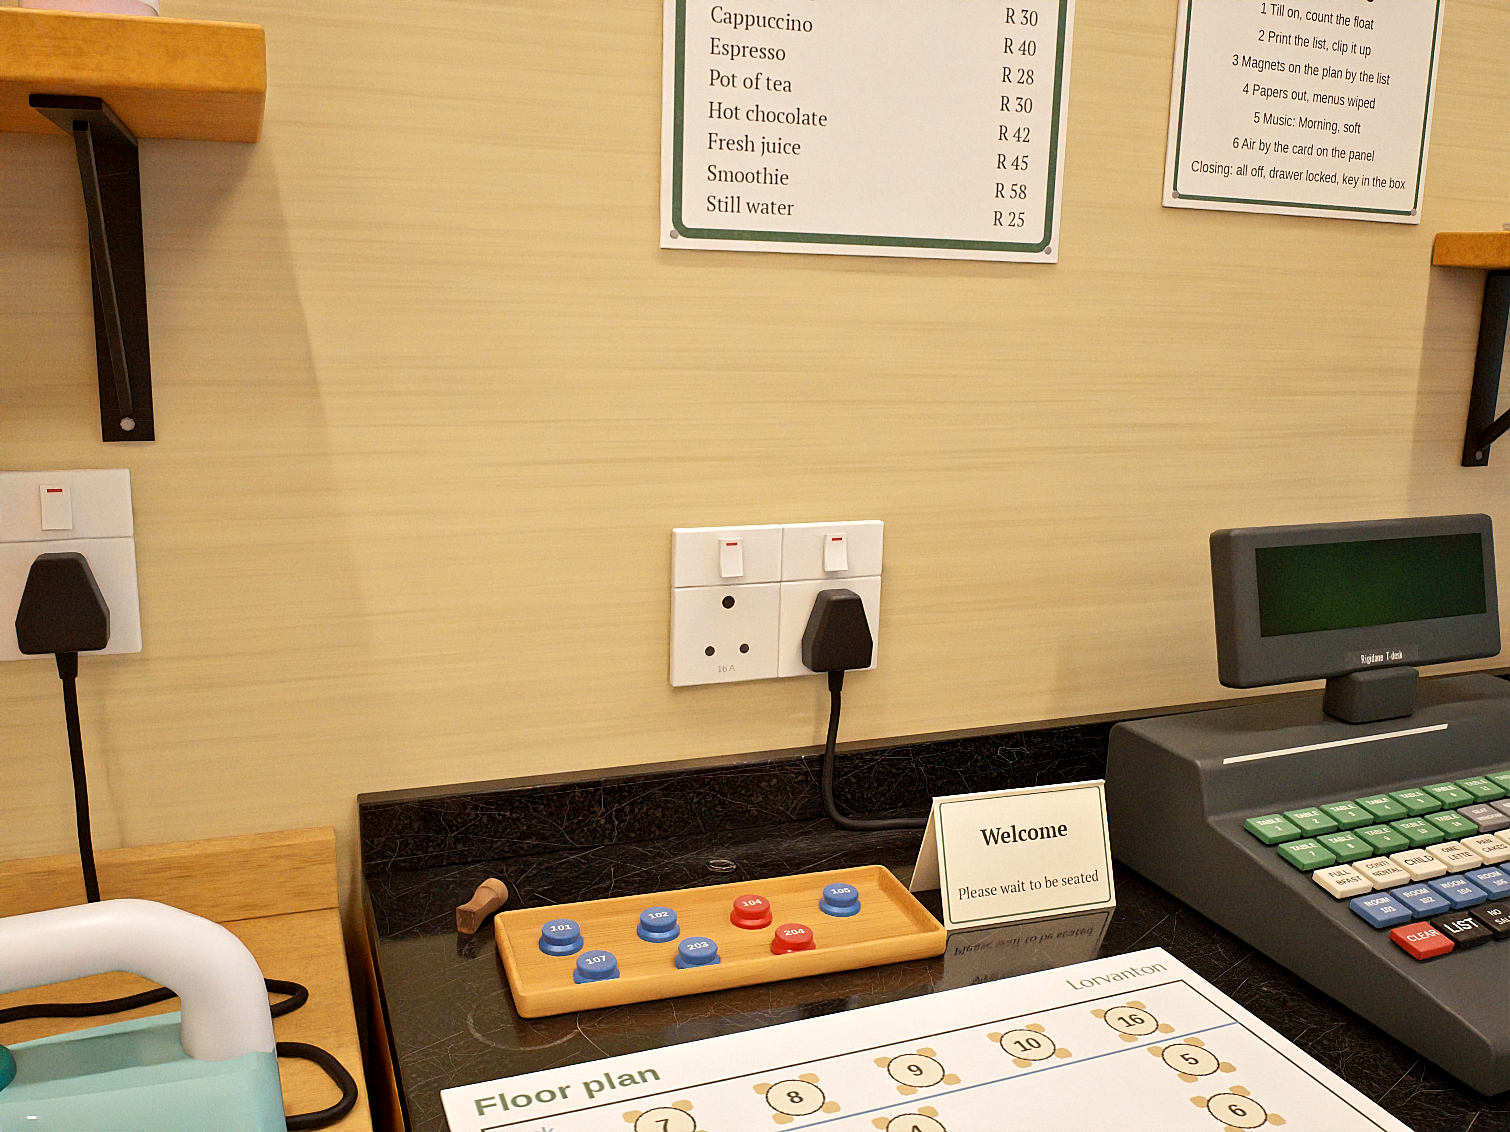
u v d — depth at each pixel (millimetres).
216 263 750
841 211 877
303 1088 649
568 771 895
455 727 860
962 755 984
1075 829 826
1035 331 954
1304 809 804
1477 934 691
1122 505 1014
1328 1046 676
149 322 744
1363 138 1021
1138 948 775
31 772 771
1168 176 963
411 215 783
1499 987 661
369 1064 884
